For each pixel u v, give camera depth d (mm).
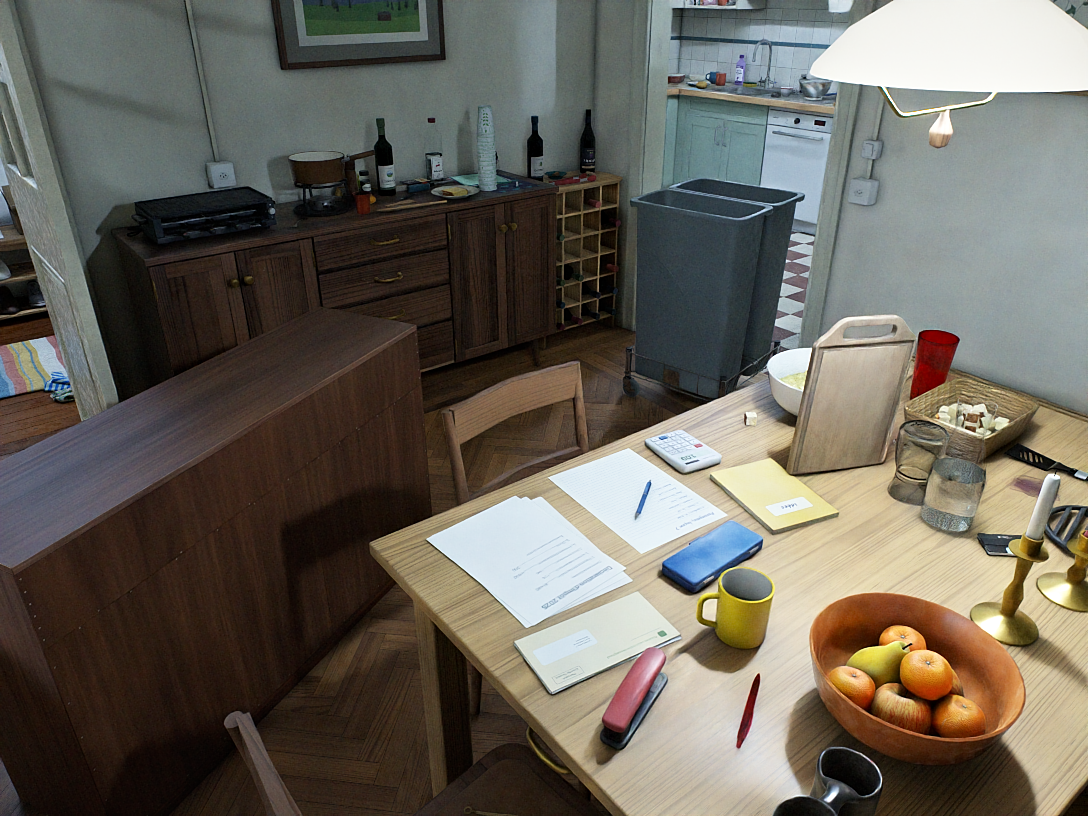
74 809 1713
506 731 2001
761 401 1937
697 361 3311
